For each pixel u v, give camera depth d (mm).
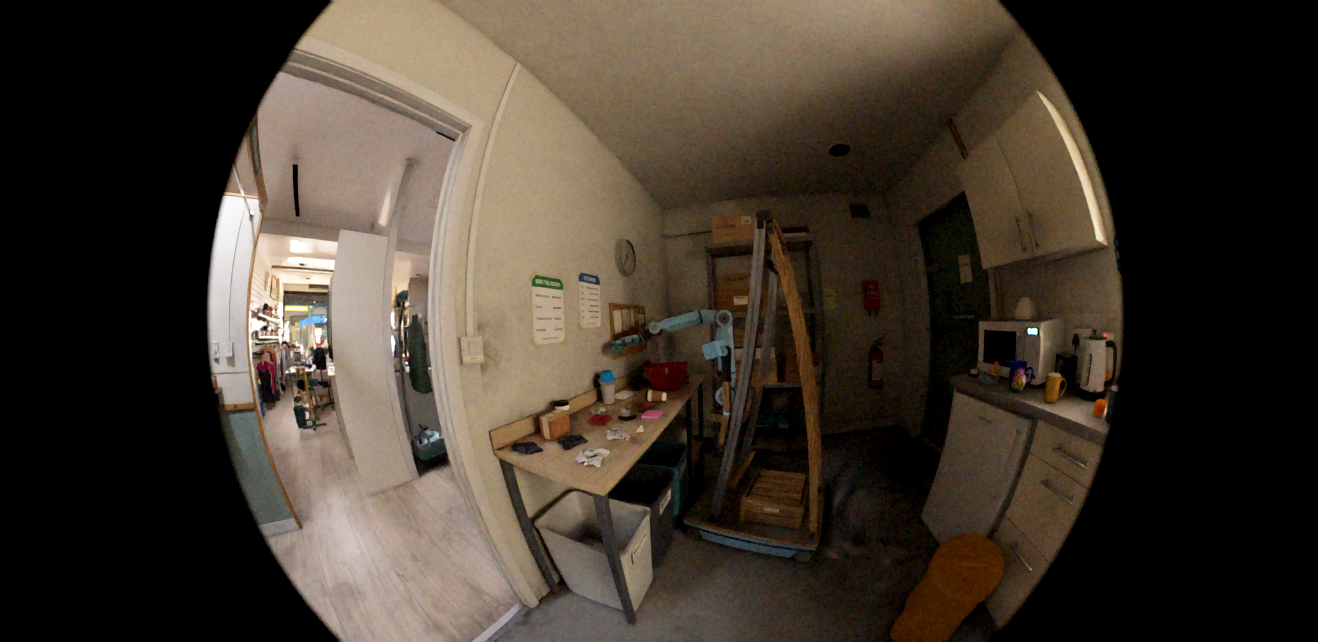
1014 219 368
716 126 1436
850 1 324
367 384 1078
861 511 1051
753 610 609
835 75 812
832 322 2284
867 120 1085
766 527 1024
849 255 2216
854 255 2197
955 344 1179
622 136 1513
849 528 953
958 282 1190
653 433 942
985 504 289
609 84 1025
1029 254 312
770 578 784
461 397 640
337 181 891
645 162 1870
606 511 602
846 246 2224
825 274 2306
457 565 668
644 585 775
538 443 821
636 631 543
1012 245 420
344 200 1190
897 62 532
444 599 405
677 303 2788
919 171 1310
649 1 528
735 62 879
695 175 2108
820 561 795
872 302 2106
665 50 820
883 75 669
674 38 745
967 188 660
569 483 611
